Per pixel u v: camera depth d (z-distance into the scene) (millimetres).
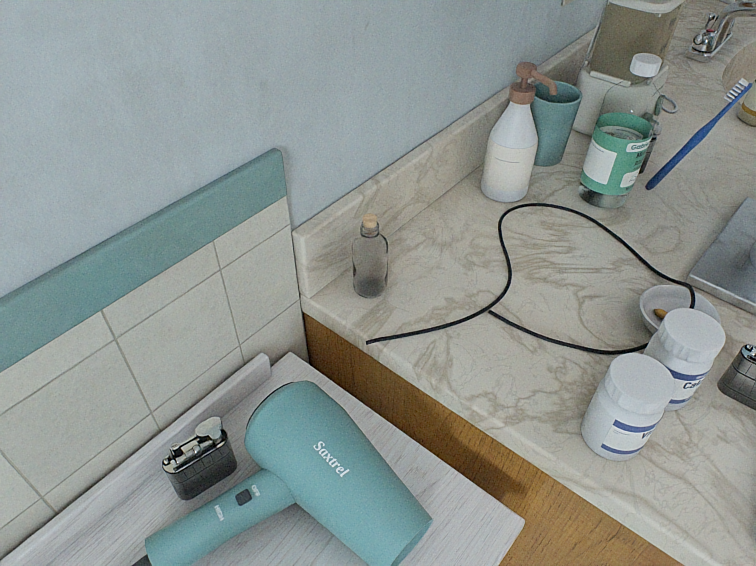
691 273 662
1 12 312
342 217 621
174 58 404
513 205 775
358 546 470
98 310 438
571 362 587
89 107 373
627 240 724
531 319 628
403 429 678
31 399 432
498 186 761
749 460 510
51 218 388
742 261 677
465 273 679
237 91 460
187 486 527
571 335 612
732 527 468
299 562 504
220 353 586
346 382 709
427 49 638
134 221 441
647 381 461
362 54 557
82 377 461
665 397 450
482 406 548
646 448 518
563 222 749
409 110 666
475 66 738
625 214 762
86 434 493
